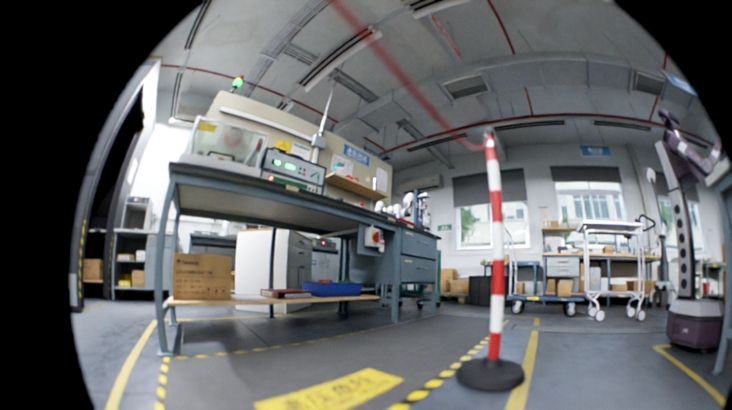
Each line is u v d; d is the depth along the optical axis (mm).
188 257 711
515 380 608
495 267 713
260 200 1039
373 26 1034
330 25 1191
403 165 5329
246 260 1763
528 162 3751
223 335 907
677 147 280
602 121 1622
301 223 1650
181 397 287
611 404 355
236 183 747
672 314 531
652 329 878
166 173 1406
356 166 2264
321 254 3307
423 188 4990
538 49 1302
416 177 5323
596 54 680
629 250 2345
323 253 3338
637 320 1256
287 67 1737
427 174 5141
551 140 3304
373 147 4424
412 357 943
